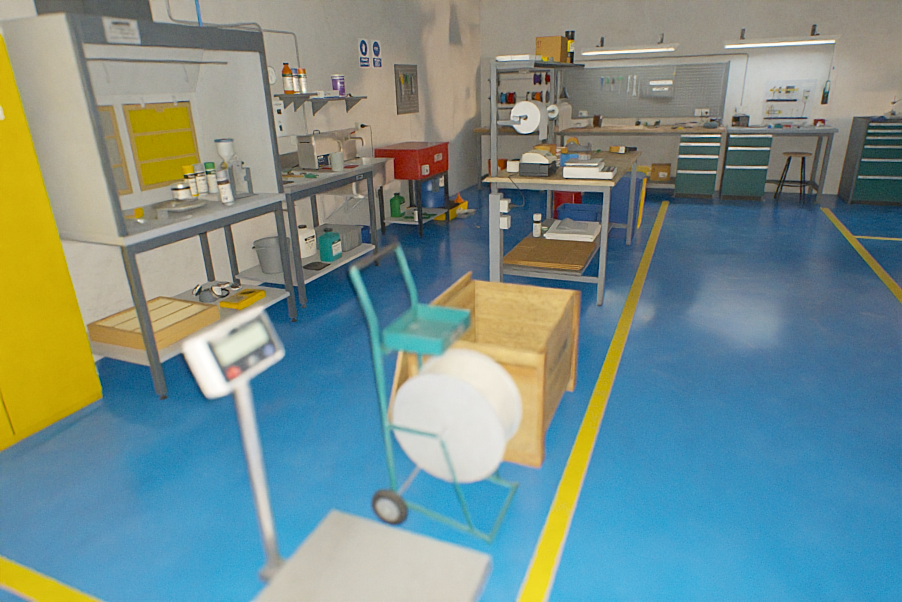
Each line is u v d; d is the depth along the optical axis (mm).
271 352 1639
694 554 1944
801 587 1807
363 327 3867
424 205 6919
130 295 3671
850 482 2262
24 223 2602
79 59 2417
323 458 2511
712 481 2292
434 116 7536
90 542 2080
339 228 5194
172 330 3165
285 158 4852
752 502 2172
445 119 7869
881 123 6593
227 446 2617
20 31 2494
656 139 8233
